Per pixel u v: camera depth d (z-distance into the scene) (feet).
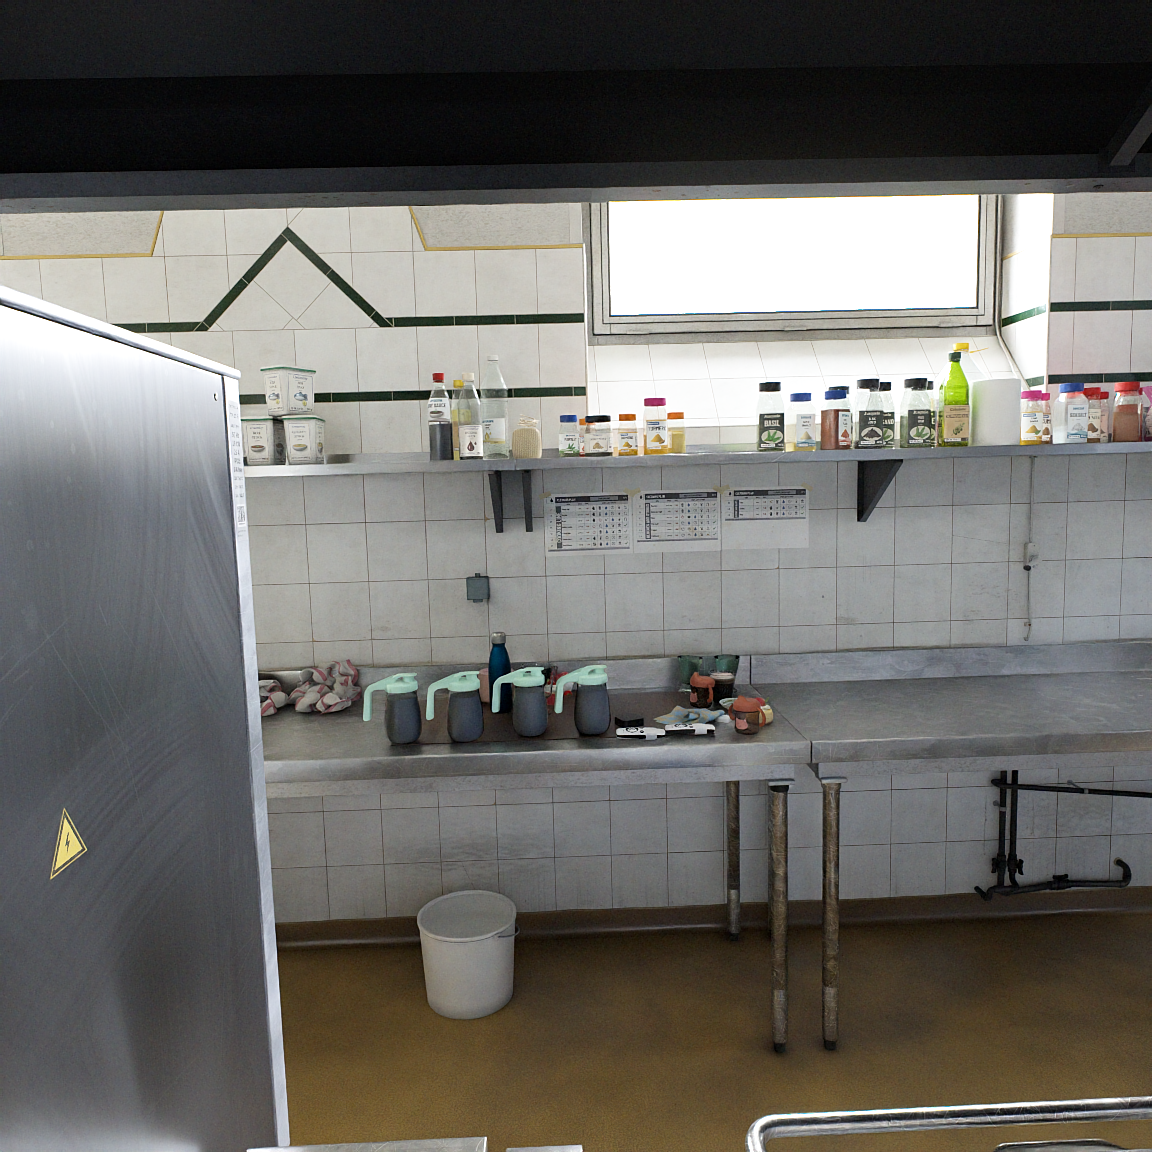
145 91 4.659
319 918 9.993
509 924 8.680
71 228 9.121
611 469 9.540
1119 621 9.906
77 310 9.188
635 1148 6.858
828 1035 7.919
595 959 9.573
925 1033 8.159
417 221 9.220
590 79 4.718
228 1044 3.211
